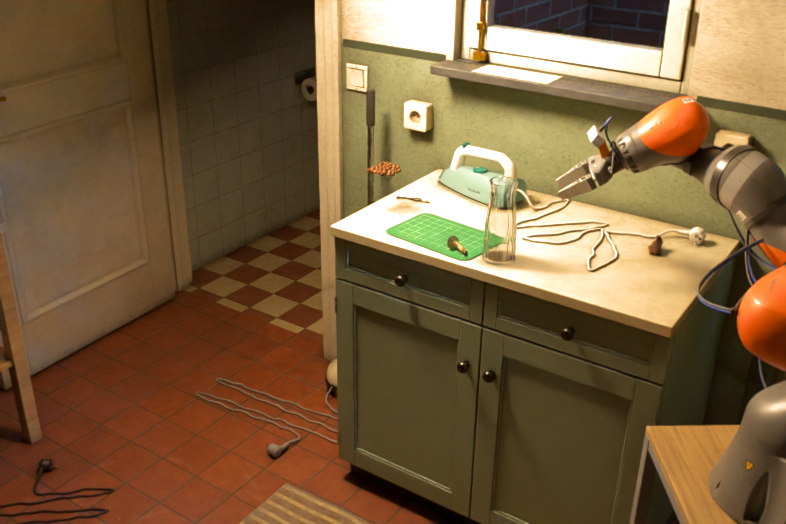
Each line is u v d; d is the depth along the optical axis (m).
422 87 2.663
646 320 1.889
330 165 2.963
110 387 3.141
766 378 2.366
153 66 3.386
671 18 2.200
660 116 1.938
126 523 2.520
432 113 2.673
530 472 2.262
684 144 1.926
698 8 2.164
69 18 2.958
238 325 3.551
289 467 2.757
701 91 2.193
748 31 2.079
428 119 2.663
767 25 2.050
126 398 3.081
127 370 3.243
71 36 2.983
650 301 1.963
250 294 3.791
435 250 2.185
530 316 2.087
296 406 3.052
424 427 2.424
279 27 4.046
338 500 2.622
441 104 2.646
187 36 3.597
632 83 2.329
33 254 3.070
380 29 2.675
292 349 3.390
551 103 2.440
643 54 2.274
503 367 2.183
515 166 2.577
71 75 3.016
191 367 3.267
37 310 3.146
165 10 3.365
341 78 2.823
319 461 2.785
